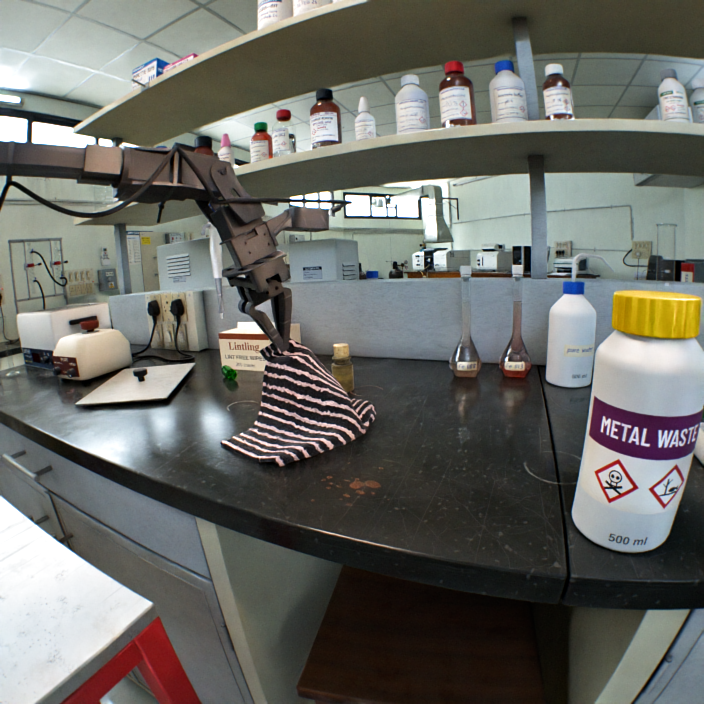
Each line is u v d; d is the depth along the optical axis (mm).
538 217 669
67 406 578
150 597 514
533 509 282
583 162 665
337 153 656
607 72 2198
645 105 2621
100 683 195
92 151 282
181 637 510
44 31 1372
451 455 387
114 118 938
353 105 3194
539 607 724
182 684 268
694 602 170
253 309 417
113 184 321
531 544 242
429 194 6161
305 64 803
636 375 197
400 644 429
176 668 265
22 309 2188
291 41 694
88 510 530
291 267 1080
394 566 259
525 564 224
